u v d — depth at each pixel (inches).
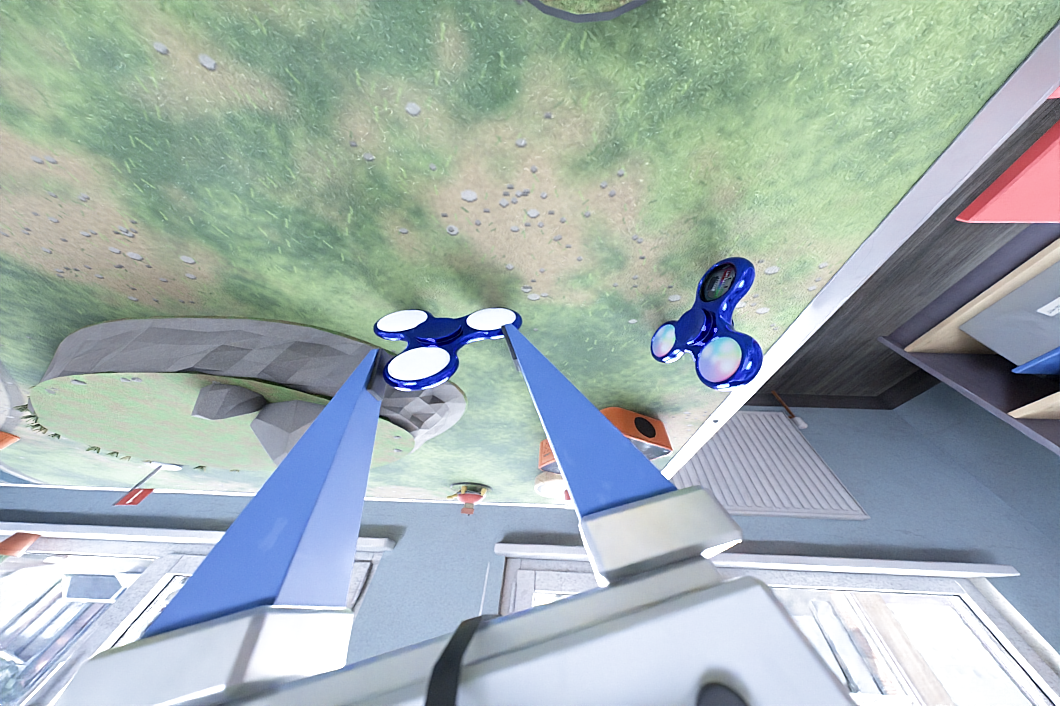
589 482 2.68
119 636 34.85
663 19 3.36
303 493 2.93
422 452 13.38
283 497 2.91
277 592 2.21
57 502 45.40
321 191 4.93
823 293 6.04
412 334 5.82
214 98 4.05
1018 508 44.55
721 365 4.54
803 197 4.72
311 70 3.80
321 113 4.13
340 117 4.16
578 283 6.13
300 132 4.31
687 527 2.18
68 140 4.50
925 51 3.47
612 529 2.22
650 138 4.21
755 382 8.40
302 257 5.90
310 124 4.23
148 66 3.83
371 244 5.63
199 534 39.08
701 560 2.22
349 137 4.34
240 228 5.48
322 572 2.63
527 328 7.17
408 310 6.65
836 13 3.28
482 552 40.11
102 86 4.00
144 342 6.93
